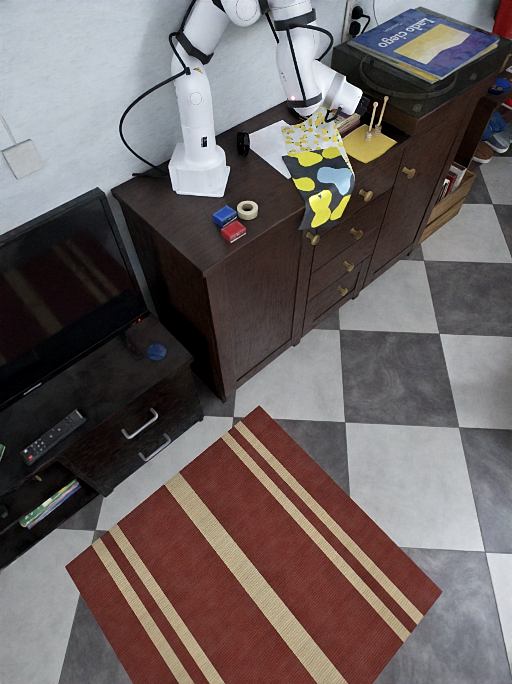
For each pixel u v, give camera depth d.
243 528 1.451
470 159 2.205
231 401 1.708
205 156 1.090
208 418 1.669
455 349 1.831
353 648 1.271
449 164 1.673
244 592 1.350
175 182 1.148
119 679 1.239
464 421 1.655
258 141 1.290
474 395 1.714
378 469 1.558
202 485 1.528
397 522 1.461
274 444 1.607
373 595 1.343
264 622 1.307
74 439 1.106
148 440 1.412
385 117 1.291
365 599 1.337
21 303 0.932
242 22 0.869
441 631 1.295
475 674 1.239
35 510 1.363
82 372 1.212
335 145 1.273
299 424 1.654
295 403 1.701
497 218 2.265
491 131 2.155
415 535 1.439
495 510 1.480
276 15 0.888
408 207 1.683
